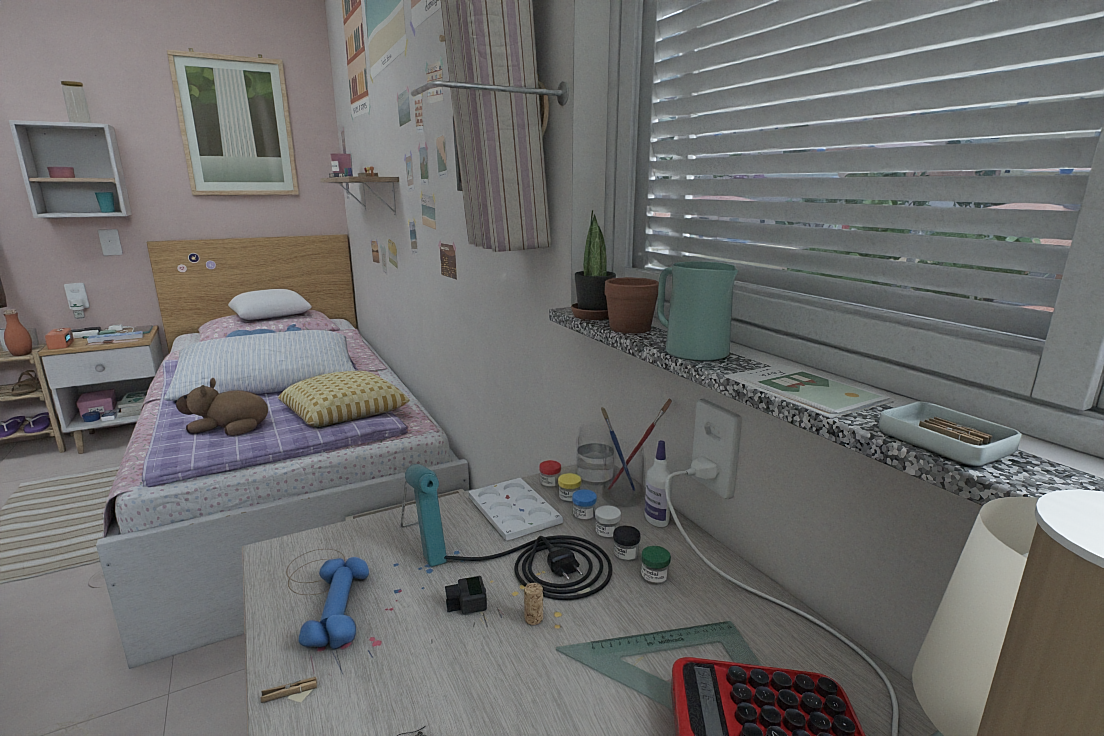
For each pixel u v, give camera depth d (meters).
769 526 0.749
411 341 2.337
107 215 2.682
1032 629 0.258
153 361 2.767
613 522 0.822
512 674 0.599
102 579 1.880
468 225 1.244
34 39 2.539
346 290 3.385
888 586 0.610
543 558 0.785
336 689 0.581
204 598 1.574
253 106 2.965
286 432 1.793
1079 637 0.239
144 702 1.434
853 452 0.625
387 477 1.748
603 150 1.077
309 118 3.103
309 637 0.615
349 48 2.617
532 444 1.394
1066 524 0.249
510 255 1.356
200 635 1.595
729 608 0.693
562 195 1.103
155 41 2.728
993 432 0.518
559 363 1.210
